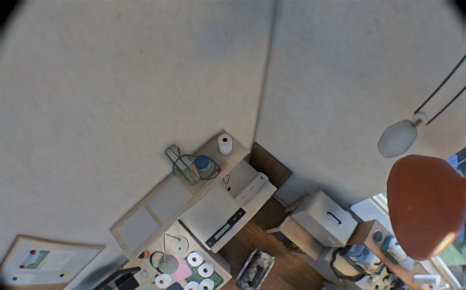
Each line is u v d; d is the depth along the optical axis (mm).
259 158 1768
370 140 745
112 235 848
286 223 1459
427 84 378
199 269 1174
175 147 786
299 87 882
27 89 206
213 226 1299
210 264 1238
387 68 475
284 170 1579
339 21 490
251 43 712
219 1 442
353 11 423
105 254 899
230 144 935
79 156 435
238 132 1295
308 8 534
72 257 614
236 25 573
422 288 670
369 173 873
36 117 258
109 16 265
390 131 364
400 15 309
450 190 255
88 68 312
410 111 495
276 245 2009
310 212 1163
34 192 332
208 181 918
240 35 629
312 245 1366
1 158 201
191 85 641
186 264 1264
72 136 379
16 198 274
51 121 301
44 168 339
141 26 344
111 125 477
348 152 913
